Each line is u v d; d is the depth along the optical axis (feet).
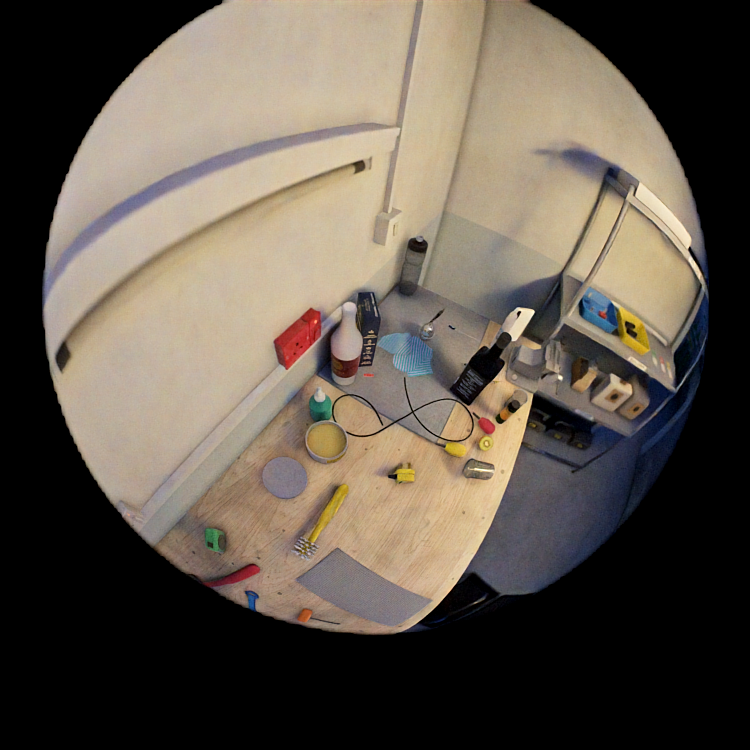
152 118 0.527
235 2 0.359
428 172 3.019
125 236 0.529
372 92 1.461
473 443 2.302
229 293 1.280
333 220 1.832
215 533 1.233
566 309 3.133
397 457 2.164
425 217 3.696
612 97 1.813
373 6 0.925
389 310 3.433
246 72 0.735
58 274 0.315
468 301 5.143
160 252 0.739
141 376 0.903
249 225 1.211
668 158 1.556
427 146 2.641
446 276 5.106
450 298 5.326
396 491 1.935
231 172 0.783
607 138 2.323
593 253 3.372
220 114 0.770
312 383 2.595
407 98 1.731
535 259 4.008
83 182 0.377
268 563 1.279
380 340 3.065
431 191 3.429
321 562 1.382
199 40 0.438
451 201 4.264
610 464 4.406
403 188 2.609
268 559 1.311
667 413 5.191
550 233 3.649
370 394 2.590
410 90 1.702
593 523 3.162
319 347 2.531
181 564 0.832
